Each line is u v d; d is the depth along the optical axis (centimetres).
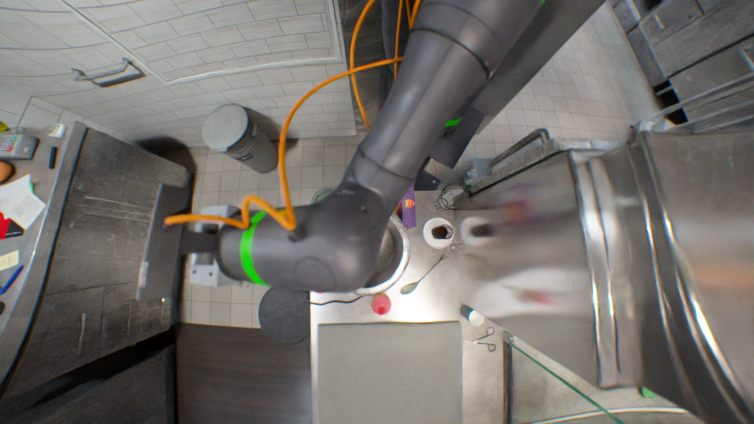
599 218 21.8
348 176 27.9
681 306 14.1
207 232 23.7
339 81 110.1
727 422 12.8
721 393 12.8
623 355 18.1
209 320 145.7
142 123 129.3
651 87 174.4
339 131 163.6
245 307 147.1
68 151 77.0
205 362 139.7
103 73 77.2
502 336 56.1
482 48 16.7
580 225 22.3
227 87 107.8
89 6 57.1
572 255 23.5
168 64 85.6
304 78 106.5
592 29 191.6
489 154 163.6
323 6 69.1
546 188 27.7
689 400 13.9
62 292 75.0
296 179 164.3
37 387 86.9
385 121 23.1
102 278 91.6
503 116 170.0
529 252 31.5
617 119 167.9
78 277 80.9
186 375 137.8
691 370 13.7
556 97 173.1
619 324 18.8
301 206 21.3
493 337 56.4
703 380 13.3
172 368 136.9
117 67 81.2
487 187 45.4
